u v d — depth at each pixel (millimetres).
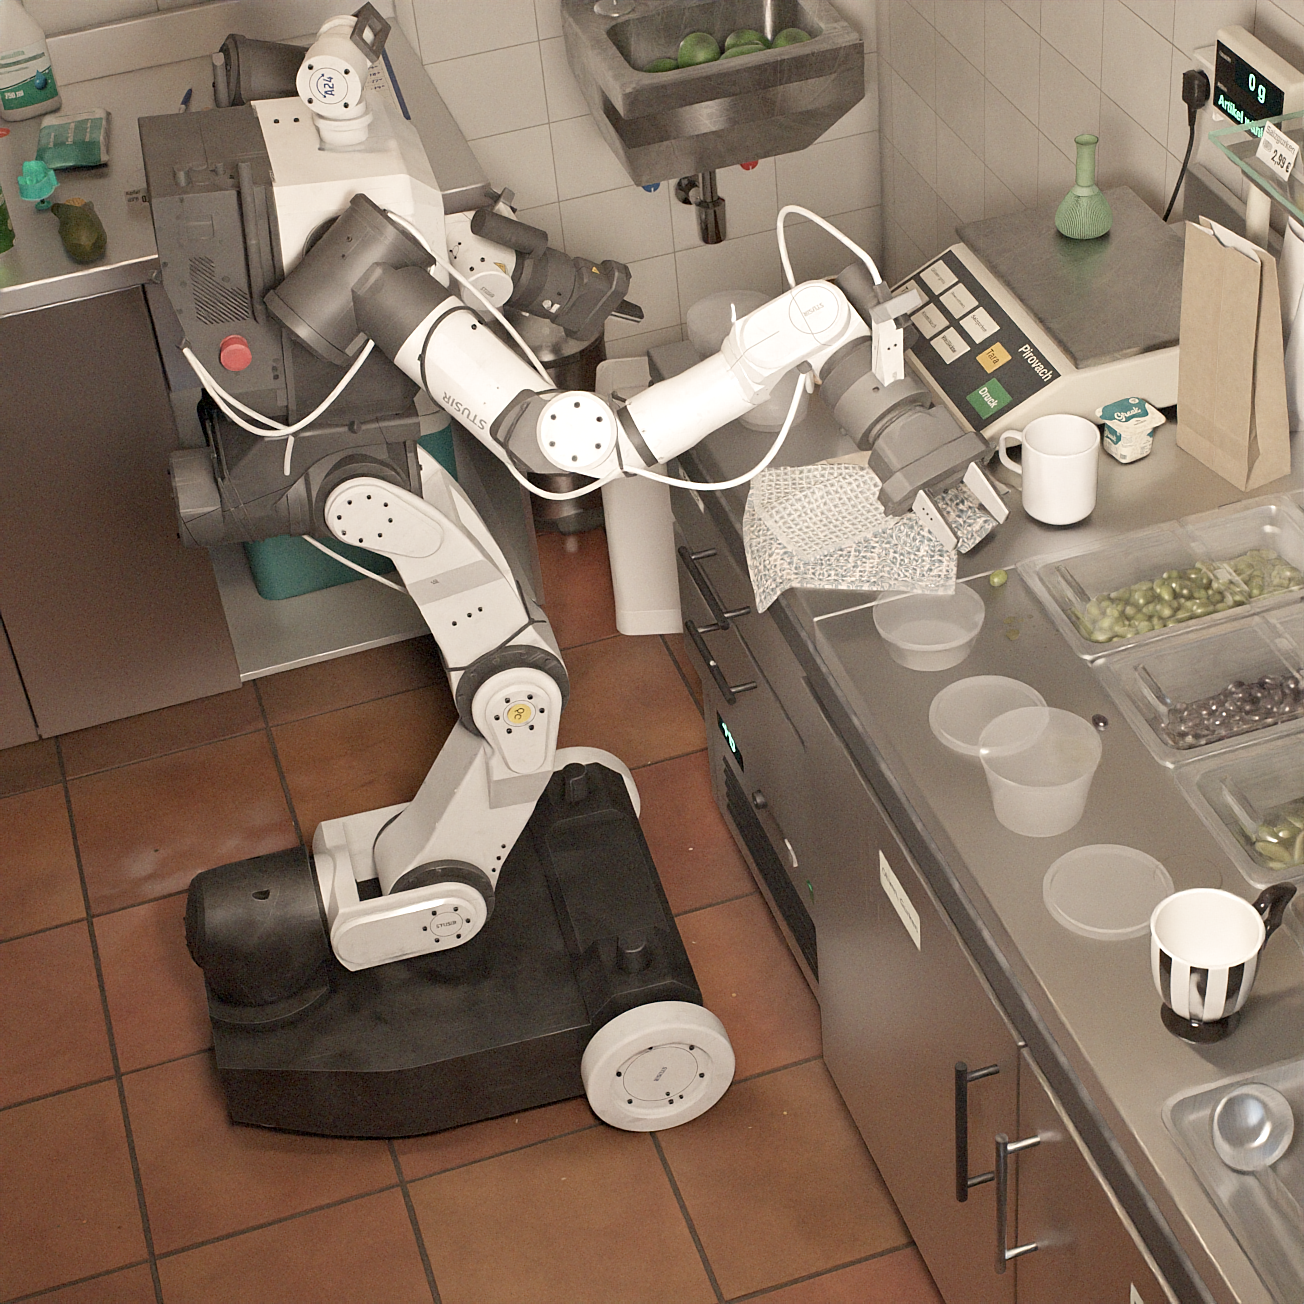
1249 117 2625
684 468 2928
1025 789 2298
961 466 2262
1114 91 3282
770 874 3217
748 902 3479
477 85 3972
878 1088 2792
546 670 2924
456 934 3113
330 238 2329
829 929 2824
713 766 3406
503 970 3178
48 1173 3189
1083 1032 2053
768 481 2721
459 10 3885
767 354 2279
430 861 3088
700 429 2330
